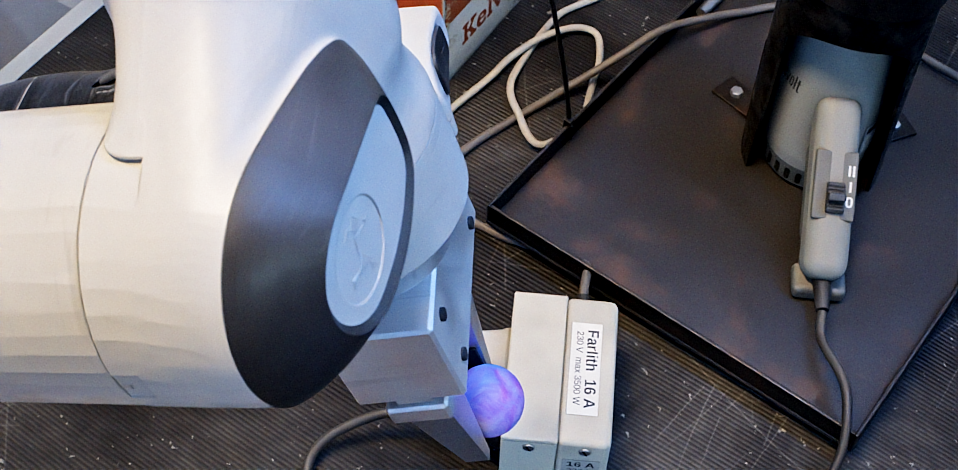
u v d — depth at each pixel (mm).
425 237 526
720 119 1117
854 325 1030
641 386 1008
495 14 1152
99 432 953
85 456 944
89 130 405
